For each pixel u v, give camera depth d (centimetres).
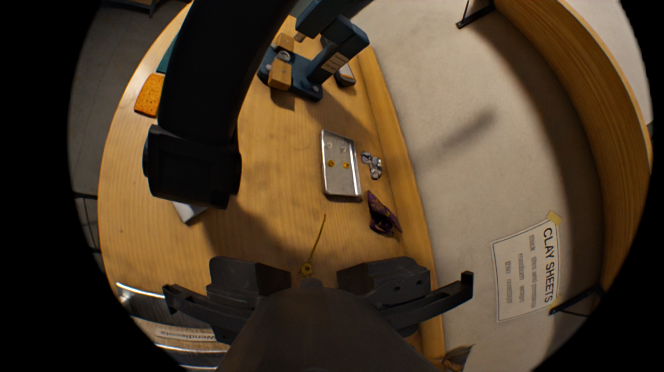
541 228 22.1
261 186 24.1
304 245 24.6
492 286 24.9
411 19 58.0
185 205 13.8
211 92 7.0
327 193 31.3
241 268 6.4
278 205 24.8
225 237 16.7
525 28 27.1
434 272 34.5
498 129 34.7
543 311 11.0
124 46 35.8
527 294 17.4
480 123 38.0
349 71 53.0
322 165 33.6
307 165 32.3
